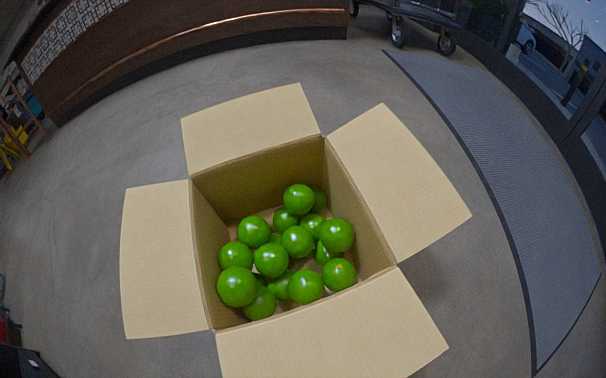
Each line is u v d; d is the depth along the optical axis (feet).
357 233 1.161
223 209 1.425
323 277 1.129
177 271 0.766
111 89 3.414
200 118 1.115
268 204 1.595
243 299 0.858
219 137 1.109
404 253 0.804
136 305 0.610
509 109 2.644
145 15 2.304
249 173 1.225
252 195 1.421
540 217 1.464
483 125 2.252
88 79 2.805
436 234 0.766
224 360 0.579
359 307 0.693
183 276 0.764
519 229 1.426
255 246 1.176
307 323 0.674
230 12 2.899
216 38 3.325
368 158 1.021
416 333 0.576
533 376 0.610
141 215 0.843
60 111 2.964
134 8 2.046
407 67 3.026
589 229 1.208
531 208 1.536
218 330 0.692
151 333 0.571
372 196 0.950
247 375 0.539
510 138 2.156
